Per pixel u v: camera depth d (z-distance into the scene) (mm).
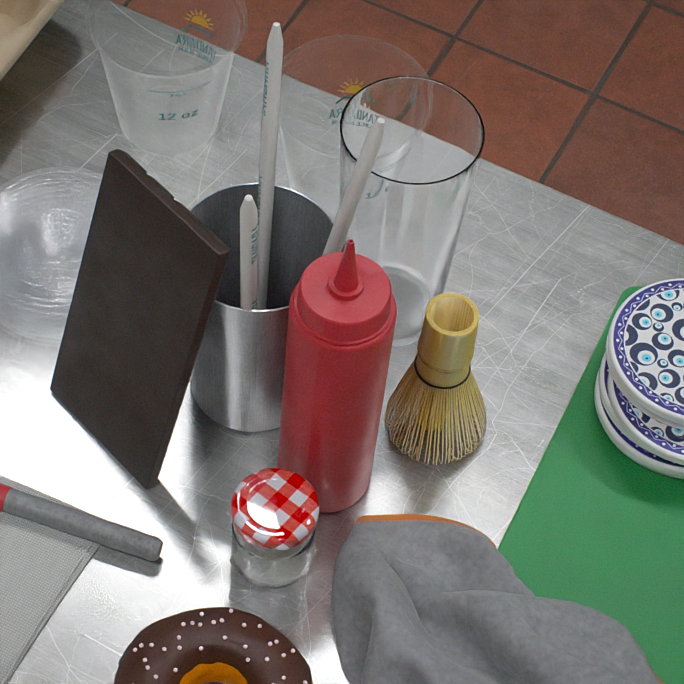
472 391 1030
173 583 999
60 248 1126
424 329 988
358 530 1017
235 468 1044
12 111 1188
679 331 1051
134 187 946
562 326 1116
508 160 2394
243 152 1180
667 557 1024
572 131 2432
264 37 2493
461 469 1053
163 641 935
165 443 1009
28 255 1122
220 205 1006
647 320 1054
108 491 1030
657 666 985
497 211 1165
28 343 1084
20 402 1060
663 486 1051
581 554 1022
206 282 931
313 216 1004
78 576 998
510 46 2514
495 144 2408
